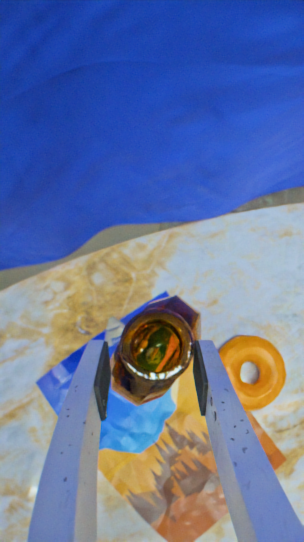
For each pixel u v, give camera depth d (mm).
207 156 263
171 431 368
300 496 450
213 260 407
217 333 406
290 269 465
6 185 147
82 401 86
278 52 152
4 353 266
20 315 278
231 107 202
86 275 322
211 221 407
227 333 412
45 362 294
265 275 444
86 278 322
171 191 306
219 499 391
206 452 388
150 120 187
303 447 458
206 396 119
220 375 120
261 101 205
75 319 315
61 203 219
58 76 99
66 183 203
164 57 128
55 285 302
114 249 340
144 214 336
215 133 231
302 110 249
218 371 121
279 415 443
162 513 352
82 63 103
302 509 450
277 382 405
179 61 136
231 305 417
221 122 218
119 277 344
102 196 266
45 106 113
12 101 87
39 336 291
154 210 334
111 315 338
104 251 334
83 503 65
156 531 345
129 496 334
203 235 401
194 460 379
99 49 100
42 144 141
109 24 84
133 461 341
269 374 403
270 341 443
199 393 125
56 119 131
